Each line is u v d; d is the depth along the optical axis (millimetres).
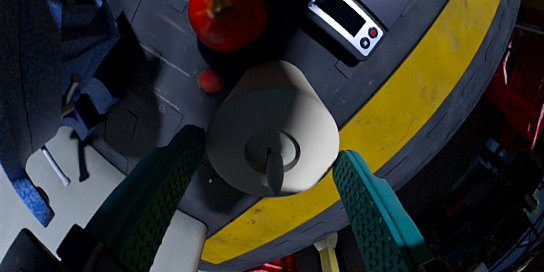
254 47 161
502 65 361
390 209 51
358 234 59
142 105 188
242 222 282
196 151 80
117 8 129
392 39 150
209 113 193
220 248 348
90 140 219
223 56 164
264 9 111
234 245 334
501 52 147
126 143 217
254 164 102
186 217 280
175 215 267
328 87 178
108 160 238
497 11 89
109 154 231
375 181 66
